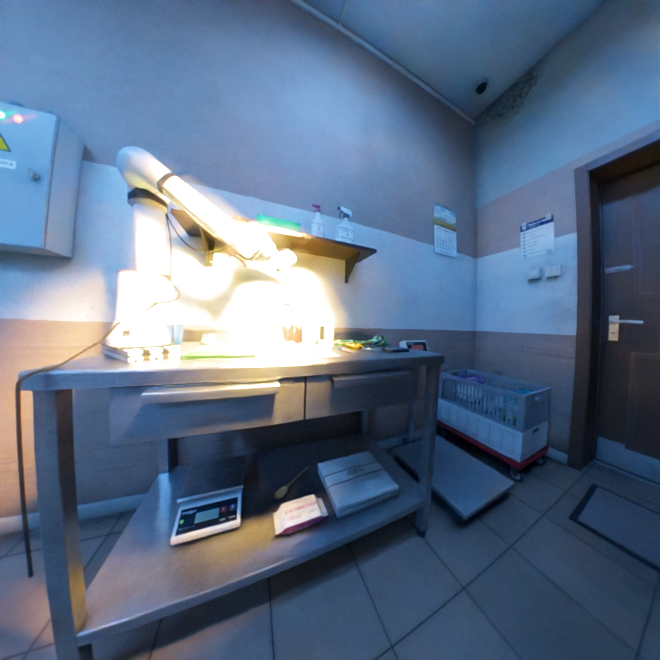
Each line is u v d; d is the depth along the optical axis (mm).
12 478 666
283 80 1082
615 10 968
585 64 1108
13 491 666
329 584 611
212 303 964
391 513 703
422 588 600
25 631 428
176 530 563
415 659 446
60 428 355
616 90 999
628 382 1102
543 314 1355
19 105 636
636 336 1082
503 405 1144
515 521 826
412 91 1497
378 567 664
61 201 677
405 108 1465
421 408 1549
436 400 776
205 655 438
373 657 451
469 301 1784
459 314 1725
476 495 878
